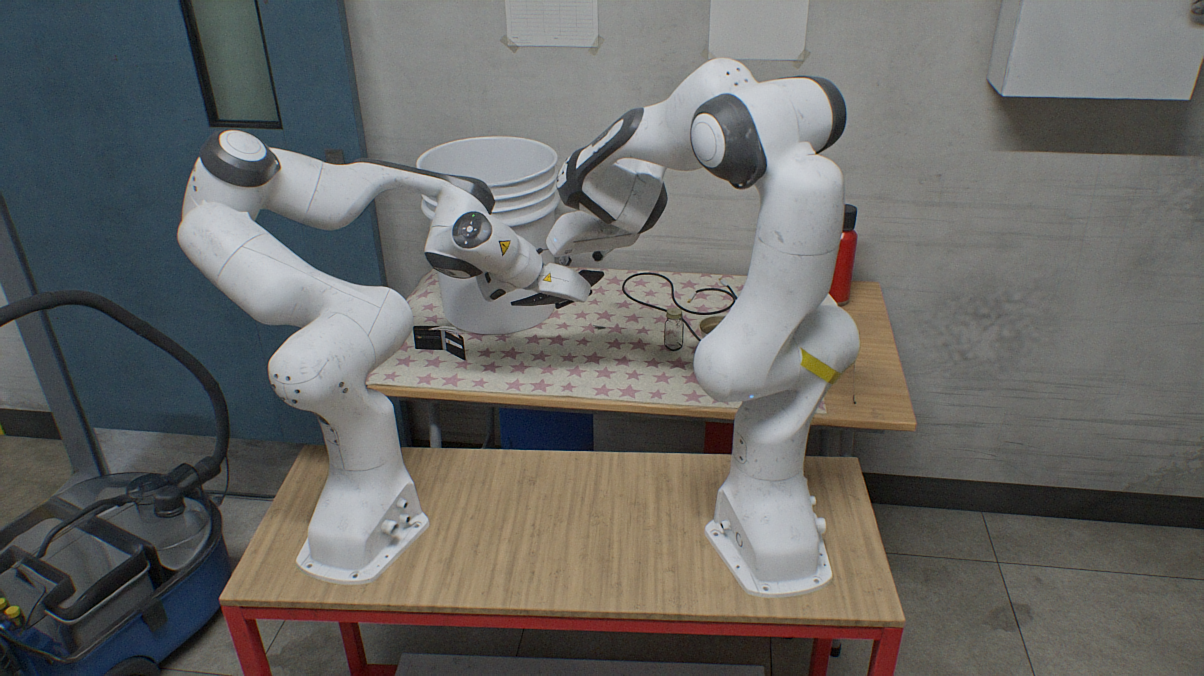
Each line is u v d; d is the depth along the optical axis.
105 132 2.128
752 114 1.111
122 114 2.098
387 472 1.419
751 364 1.230
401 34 2.113
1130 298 2.193
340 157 2.072
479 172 2.120
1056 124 2.013
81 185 2.210
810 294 1.190
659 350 1.972
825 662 1.866
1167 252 2.124
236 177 1.348
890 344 1.985
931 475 2.535
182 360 2.165
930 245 2.195
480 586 1.375
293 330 2.343
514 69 2.118
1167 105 1.961
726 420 1.827
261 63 2.195
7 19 2.019
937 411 2.428
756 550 1.349
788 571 1.352
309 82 1.996
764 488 1.368
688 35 2.025
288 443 2.541
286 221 2.182
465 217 1.543
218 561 2.177
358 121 2.043
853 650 2.163
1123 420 2.364
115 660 1.946
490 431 2.561
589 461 1.632
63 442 2.921
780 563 1.346
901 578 2.360
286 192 1.470
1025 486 2.510
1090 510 2.521
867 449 2.521
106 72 2.051
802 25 1.979
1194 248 2.110
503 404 1.883
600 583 1.377
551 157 2.006
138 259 2.297
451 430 2.691
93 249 2.301
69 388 2.606
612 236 1.679
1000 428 2.428
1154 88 1.807
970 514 2.566
